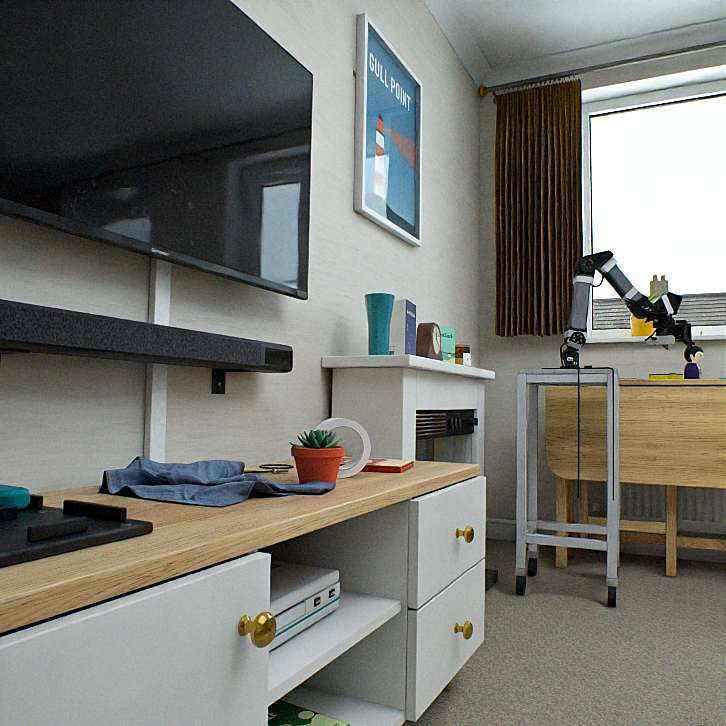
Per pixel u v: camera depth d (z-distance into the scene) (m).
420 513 1.050
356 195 1.852
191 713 0.549
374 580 1.070
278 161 1.373
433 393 1.793
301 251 1.455
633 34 2.700
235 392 1.351
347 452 1.658
